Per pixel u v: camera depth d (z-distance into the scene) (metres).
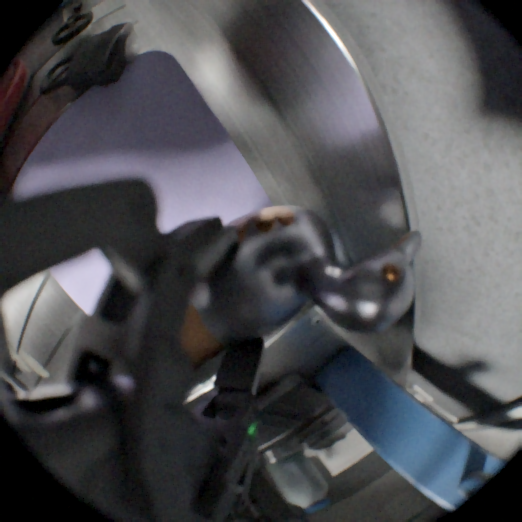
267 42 0.081
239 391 0.078
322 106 0.099
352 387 0.199
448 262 0.123
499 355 0.082
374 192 0.117
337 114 0.096
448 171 0.083
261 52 0.092
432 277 0.150
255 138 0.135
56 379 0.089
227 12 0.069
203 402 0.070
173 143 0.110
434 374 0.240
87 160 0.085
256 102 0.127
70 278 0.095
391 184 0.100
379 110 0.074
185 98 0.103
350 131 0.098
